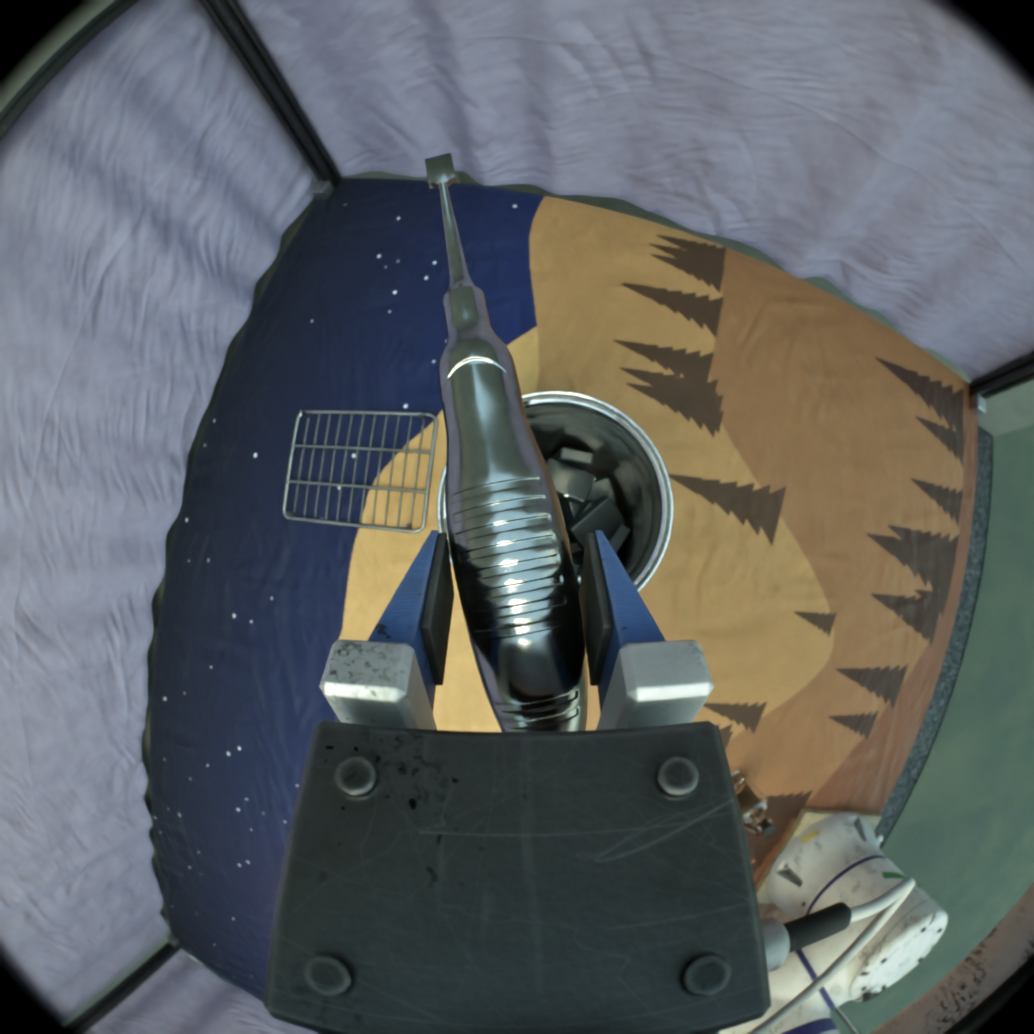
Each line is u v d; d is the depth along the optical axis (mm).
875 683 520
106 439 442
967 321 417
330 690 68
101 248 311
